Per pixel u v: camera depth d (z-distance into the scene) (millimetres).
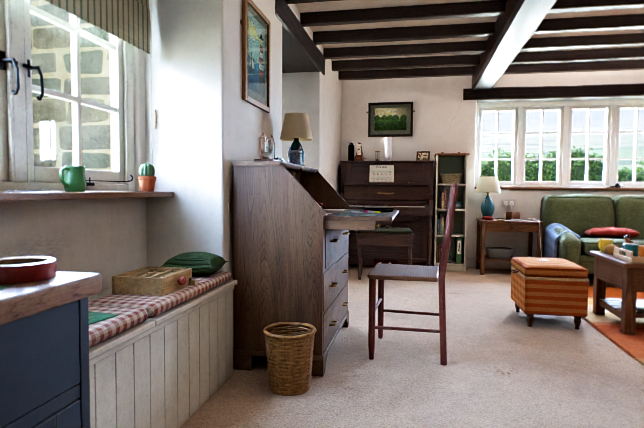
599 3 3365
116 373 1430
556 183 5733
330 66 5096
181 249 2383
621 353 2716
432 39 4405
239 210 2390
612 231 4702
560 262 3281
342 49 4670
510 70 5258
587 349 2780
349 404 2042
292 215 2340
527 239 5562
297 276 2351
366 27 4094
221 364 2211
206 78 2314
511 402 2073
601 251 3501
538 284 3183
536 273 3178
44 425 652
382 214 2431
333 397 2109
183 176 2362
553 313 3174
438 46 4503
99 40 2099
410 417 1929
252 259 2390
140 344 1552
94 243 2024
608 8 3403
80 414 726
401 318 3422
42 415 651
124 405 1472
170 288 1813
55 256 1806
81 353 722
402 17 3622
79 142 1986
